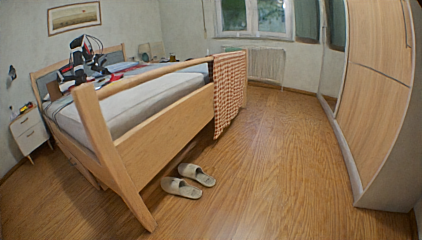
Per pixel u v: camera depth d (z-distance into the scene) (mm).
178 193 840
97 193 861
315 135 1240
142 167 552
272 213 699
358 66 736
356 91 816
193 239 628
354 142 814
